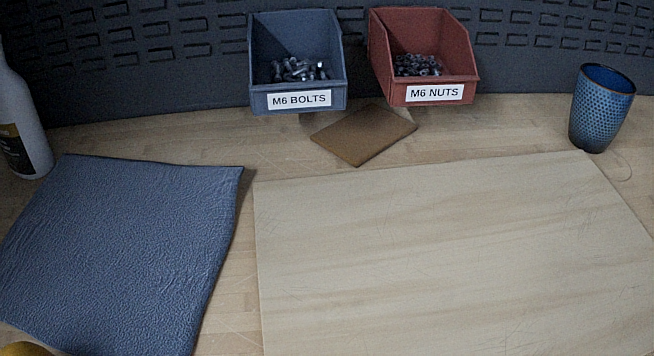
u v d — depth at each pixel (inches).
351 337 13.76
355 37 23.14
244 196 19.60
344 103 19.57
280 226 17.45
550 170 20.26
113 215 18.33
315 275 15.66
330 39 22.31
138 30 21.18
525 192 19.04
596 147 21.76
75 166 20.87
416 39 23.45
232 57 23.15
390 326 14.07
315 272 15.76
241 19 21.59
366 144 22.05
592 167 20.50
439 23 22.94
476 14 23.18
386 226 17.49
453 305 14.65
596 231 17.13
